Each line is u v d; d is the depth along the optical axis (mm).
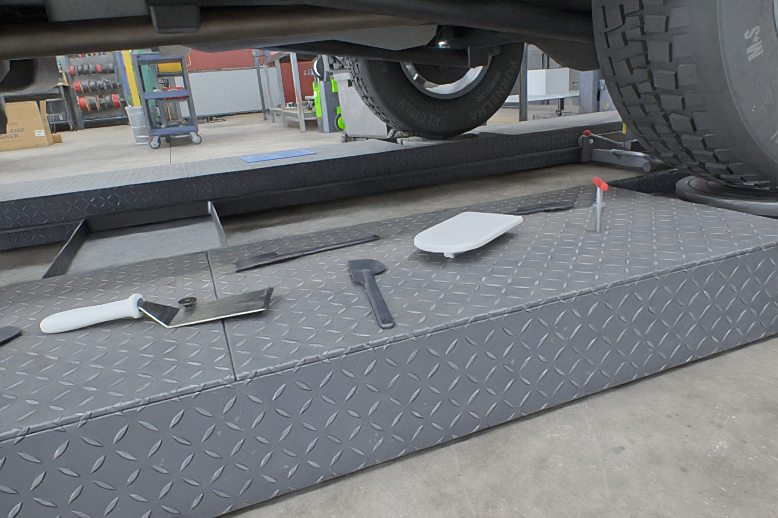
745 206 1049
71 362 618
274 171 2089
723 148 956
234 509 601
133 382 563
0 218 1804
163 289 830
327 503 618
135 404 529
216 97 8449
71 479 526
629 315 745
